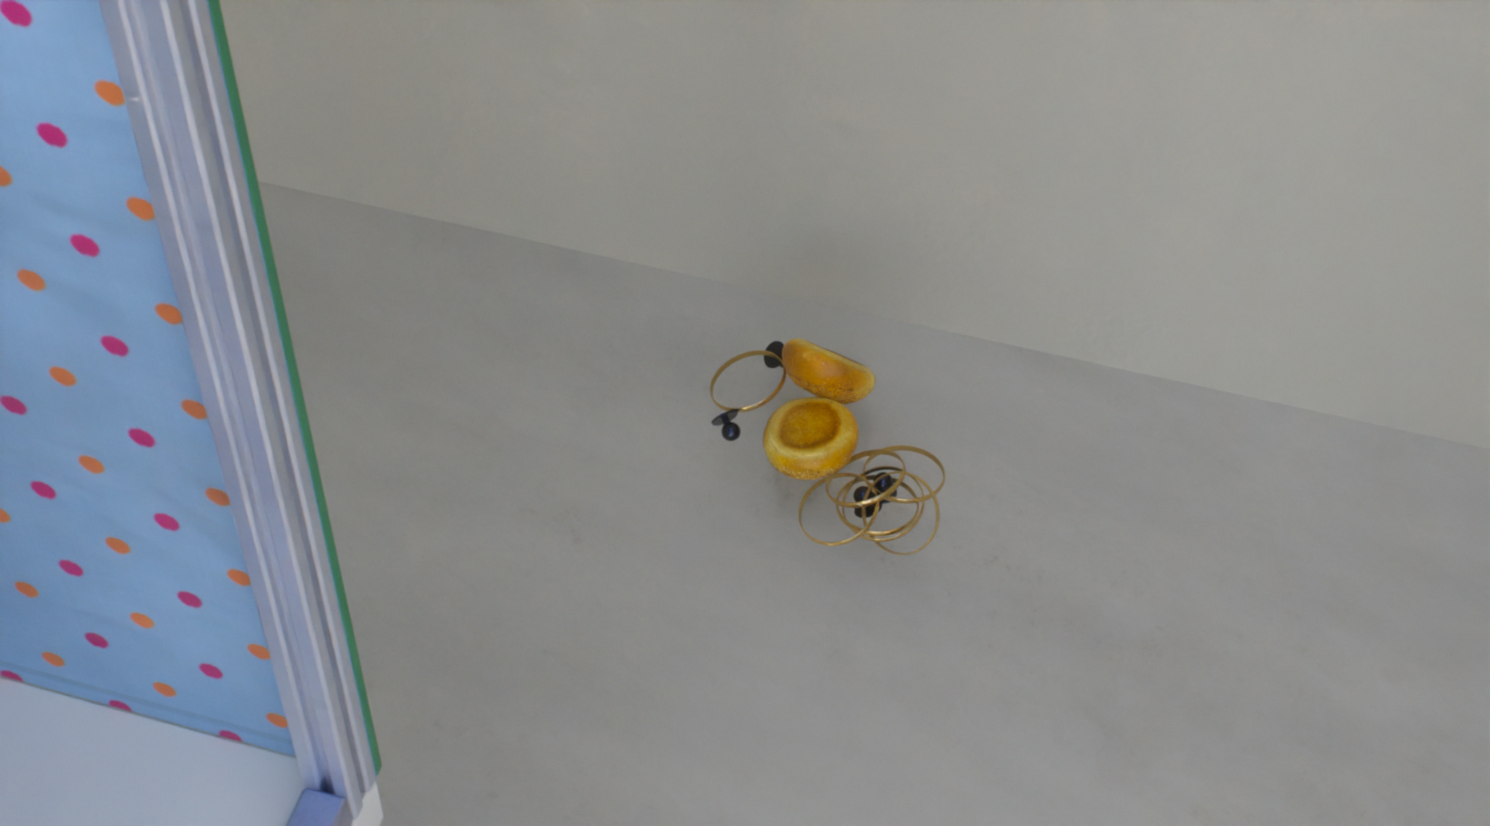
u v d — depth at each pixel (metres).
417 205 2.209
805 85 1.969
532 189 2.151
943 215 2.036
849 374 1.962
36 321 0.810
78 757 0.984
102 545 0.906
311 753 0.937
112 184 0.744
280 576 0.855
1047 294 2.072
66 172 0.746
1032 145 1.950
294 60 2.111
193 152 0.690
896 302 2.131
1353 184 1.889
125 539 0.898
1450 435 2.066
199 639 0.937
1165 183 1.942
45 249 0.779
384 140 2.156
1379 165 1.868
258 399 0.772
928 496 1.940
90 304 0.794
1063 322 2.093
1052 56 1.876
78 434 0.854
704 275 2.174
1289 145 1.878
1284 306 2.007
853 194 2.047
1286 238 1.950
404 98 2.109
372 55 2.080
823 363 1.956
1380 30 1.774
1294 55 1.812
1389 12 1.760
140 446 0.848
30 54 0.710
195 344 0.758
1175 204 1.956
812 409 1.968
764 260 2.137
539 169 2.129
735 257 2.145
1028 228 2.020
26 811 0.969
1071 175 1.963
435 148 2.146
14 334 0.819
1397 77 1.801
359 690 0.933
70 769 0.981
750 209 2.094
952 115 1.950
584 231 2.174
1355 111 1.836
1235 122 1.876
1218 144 1.897
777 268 2.141
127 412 0.835
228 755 0.985
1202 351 2.073
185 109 0.677
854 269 2.115
